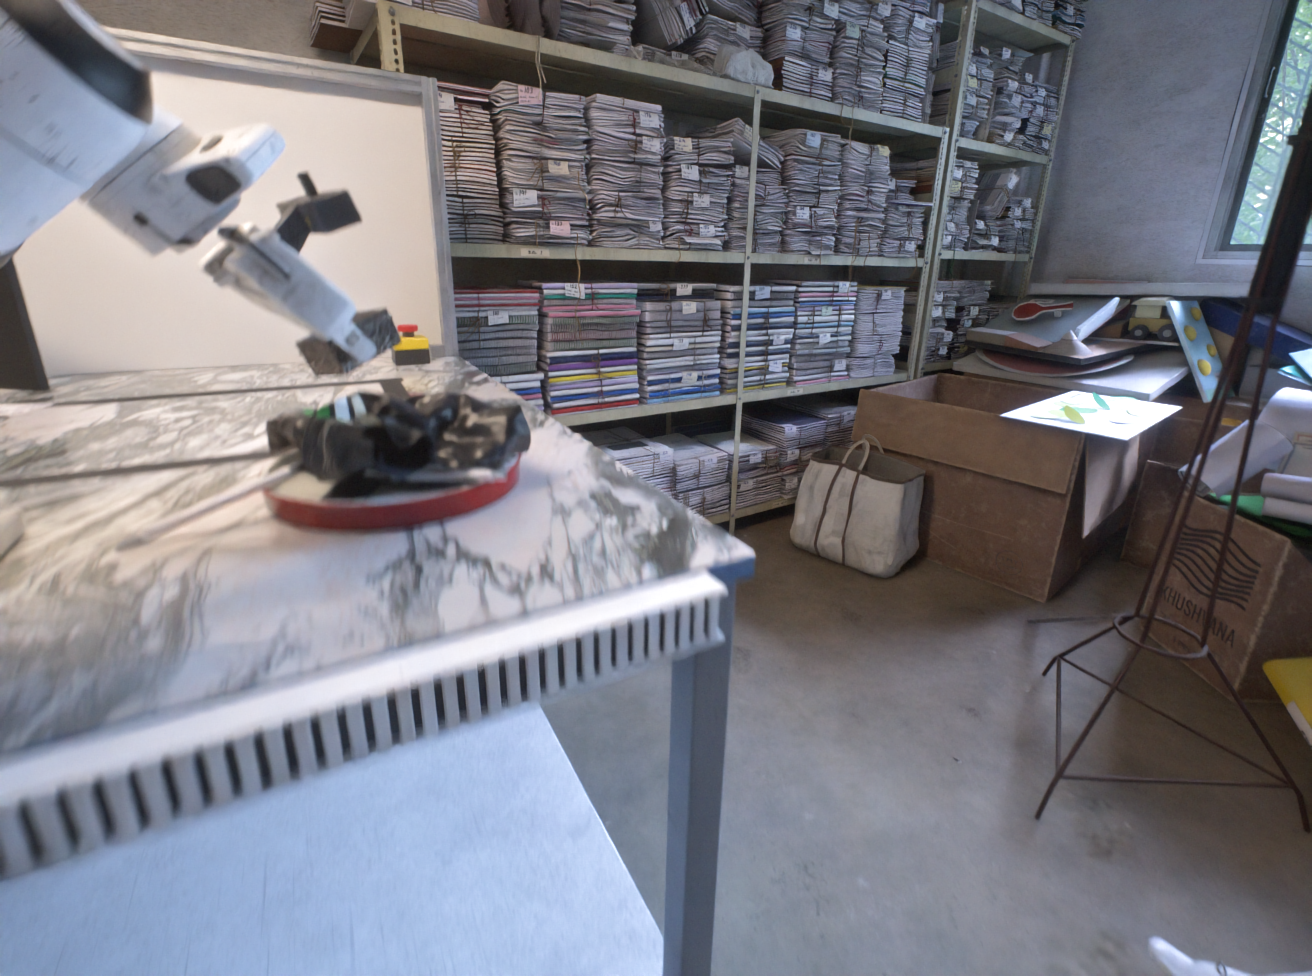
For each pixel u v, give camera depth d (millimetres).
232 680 336
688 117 2319
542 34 1623
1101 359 2423
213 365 1208
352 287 1291
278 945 737
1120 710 1501
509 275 2150
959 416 2053
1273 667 1427
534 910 784
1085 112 2989
